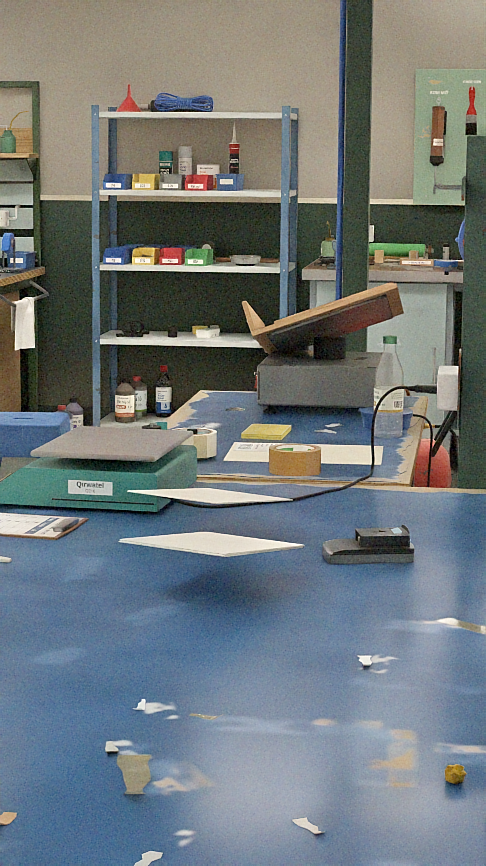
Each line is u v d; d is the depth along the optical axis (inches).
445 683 81.58
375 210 318.89
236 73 318.32
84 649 86.65
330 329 168.45
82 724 75.37
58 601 95.76
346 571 103.11
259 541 100.40
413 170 316.79
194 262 309.33
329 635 89.52
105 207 325.63
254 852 61.76
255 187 321.21
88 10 320.14
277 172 320.21
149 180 314.53
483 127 312.38
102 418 322.95
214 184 315.60
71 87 322.87
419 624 91.71
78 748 72.34
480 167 129.58
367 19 217.04
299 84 317.09
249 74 318.03
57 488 119.22
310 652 86.47
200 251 314.88
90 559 105.58
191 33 318.26
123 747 72.52
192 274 325.42
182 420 159.58
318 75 316.36
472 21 311.10
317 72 316.30
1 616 92.59
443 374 131.32
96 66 321.61
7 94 324.71
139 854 61.50
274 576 101.77
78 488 118.89
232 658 85.35
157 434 126.74
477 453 133.06
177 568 103.52
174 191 307.11
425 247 309.73
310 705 78.22
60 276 328.92
